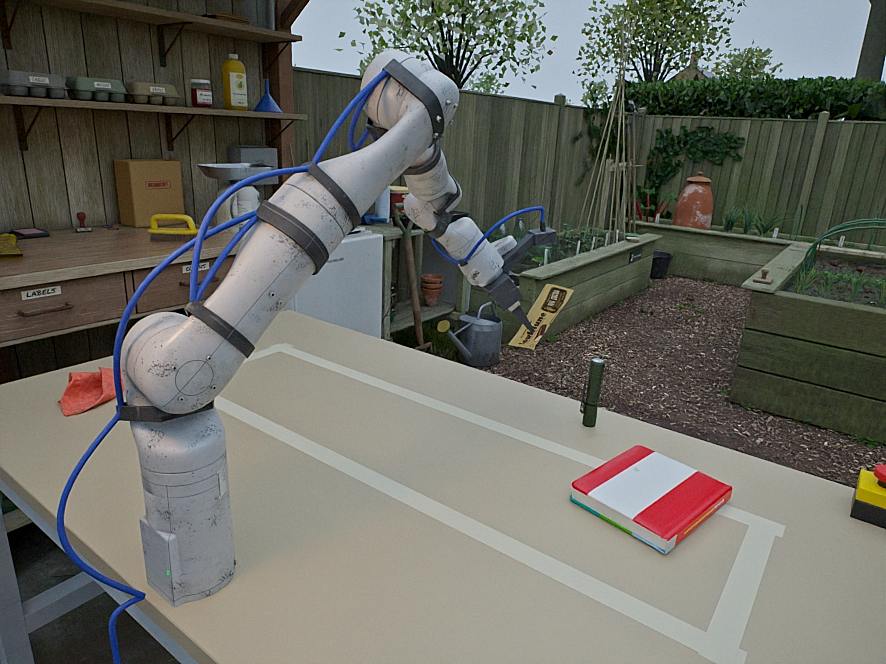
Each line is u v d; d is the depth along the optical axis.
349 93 3.109
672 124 6.356
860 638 0.692
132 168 2.083
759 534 0.867
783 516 0.912
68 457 0.972
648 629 0.689
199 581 0.692
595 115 5.546
